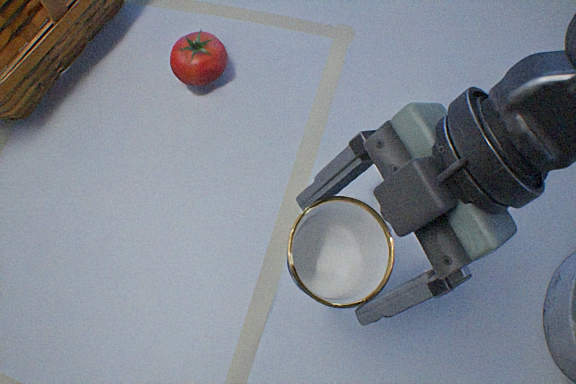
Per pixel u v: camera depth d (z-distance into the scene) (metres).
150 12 0.490
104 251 0.397
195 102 0.447
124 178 0.421
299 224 0.253
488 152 0.161
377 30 0.475
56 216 0.409
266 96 0.447
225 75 0.457
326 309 0.377
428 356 0.361
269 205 0.409
